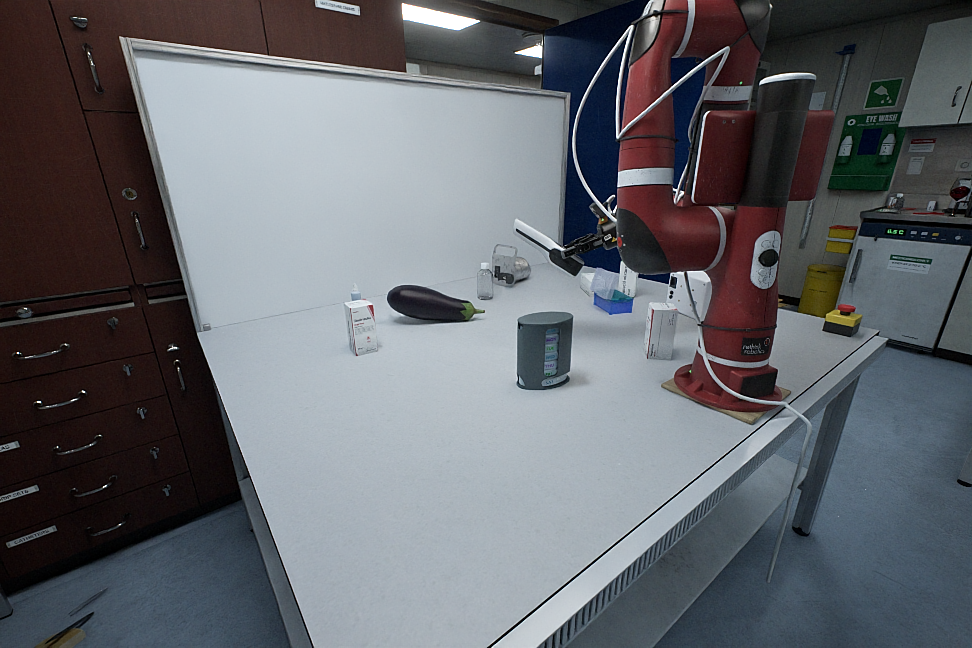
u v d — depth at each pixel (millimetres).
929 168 3134
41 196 1156
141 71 1128
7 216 1129
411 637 474
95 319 1287
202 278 1329
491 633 477
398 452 775
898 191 3284
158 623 1281
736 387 877
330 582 537
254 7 1321
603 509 644
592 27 2339
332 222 1519
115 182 1235
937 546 1508
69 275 1228
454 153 1737
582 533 603
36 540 1344
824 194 3640
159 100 1164
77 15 1111
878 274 3007
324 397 961
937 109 2832
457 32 3337
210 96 1226
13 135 1099
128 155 1236
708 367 892
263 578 1413
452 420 870
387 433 830
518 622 489
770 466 1544
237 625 1271
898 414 2279
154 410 1439
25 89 1092
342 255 1571
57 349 1230
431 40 3547
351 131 1478
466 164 1784
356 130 1487
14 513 1295
